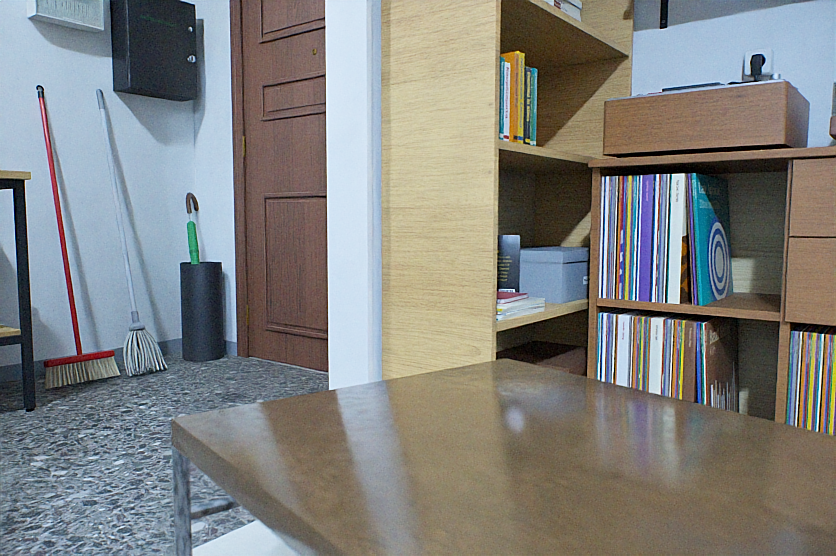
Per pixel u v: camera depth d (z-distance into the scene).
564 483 0.629
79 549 1.383
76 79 2.968
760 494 0.605
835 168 1.347
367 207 1.566
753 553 0.497
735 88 1.452
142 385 2.746
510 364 1.145
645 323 1.638
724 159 1.464
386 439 0.753
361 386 0.991
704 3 1.892
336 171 1.619
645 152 1.596
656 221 1.606
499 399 0.922
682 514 0.563
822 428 1.421
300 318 3.035
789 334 1.437
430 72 1.474
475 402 0.906
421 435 0.767
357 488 0.615
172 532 1.460
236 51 3.178
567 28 1.690
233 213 3.297
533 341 2.193
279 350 3.152
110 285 3.145
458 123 1.437
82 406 2.437
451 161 1.456
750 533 0.529
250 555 1.357
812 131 1.750
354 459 0.690
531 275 1.831
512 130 1.585
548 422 0.818
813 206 1.375
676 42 1.946
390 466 0.670
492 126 1.386
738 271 1.860
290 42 2.959
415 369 1.559
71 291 2.789
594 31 1.765
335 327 1.658
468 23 1.404
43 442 2.044
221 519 1.524
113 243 3.145
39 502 1.612
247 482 0.643
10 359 2.817
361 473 0.652
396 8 1.521
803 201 1.386
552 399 0.923
